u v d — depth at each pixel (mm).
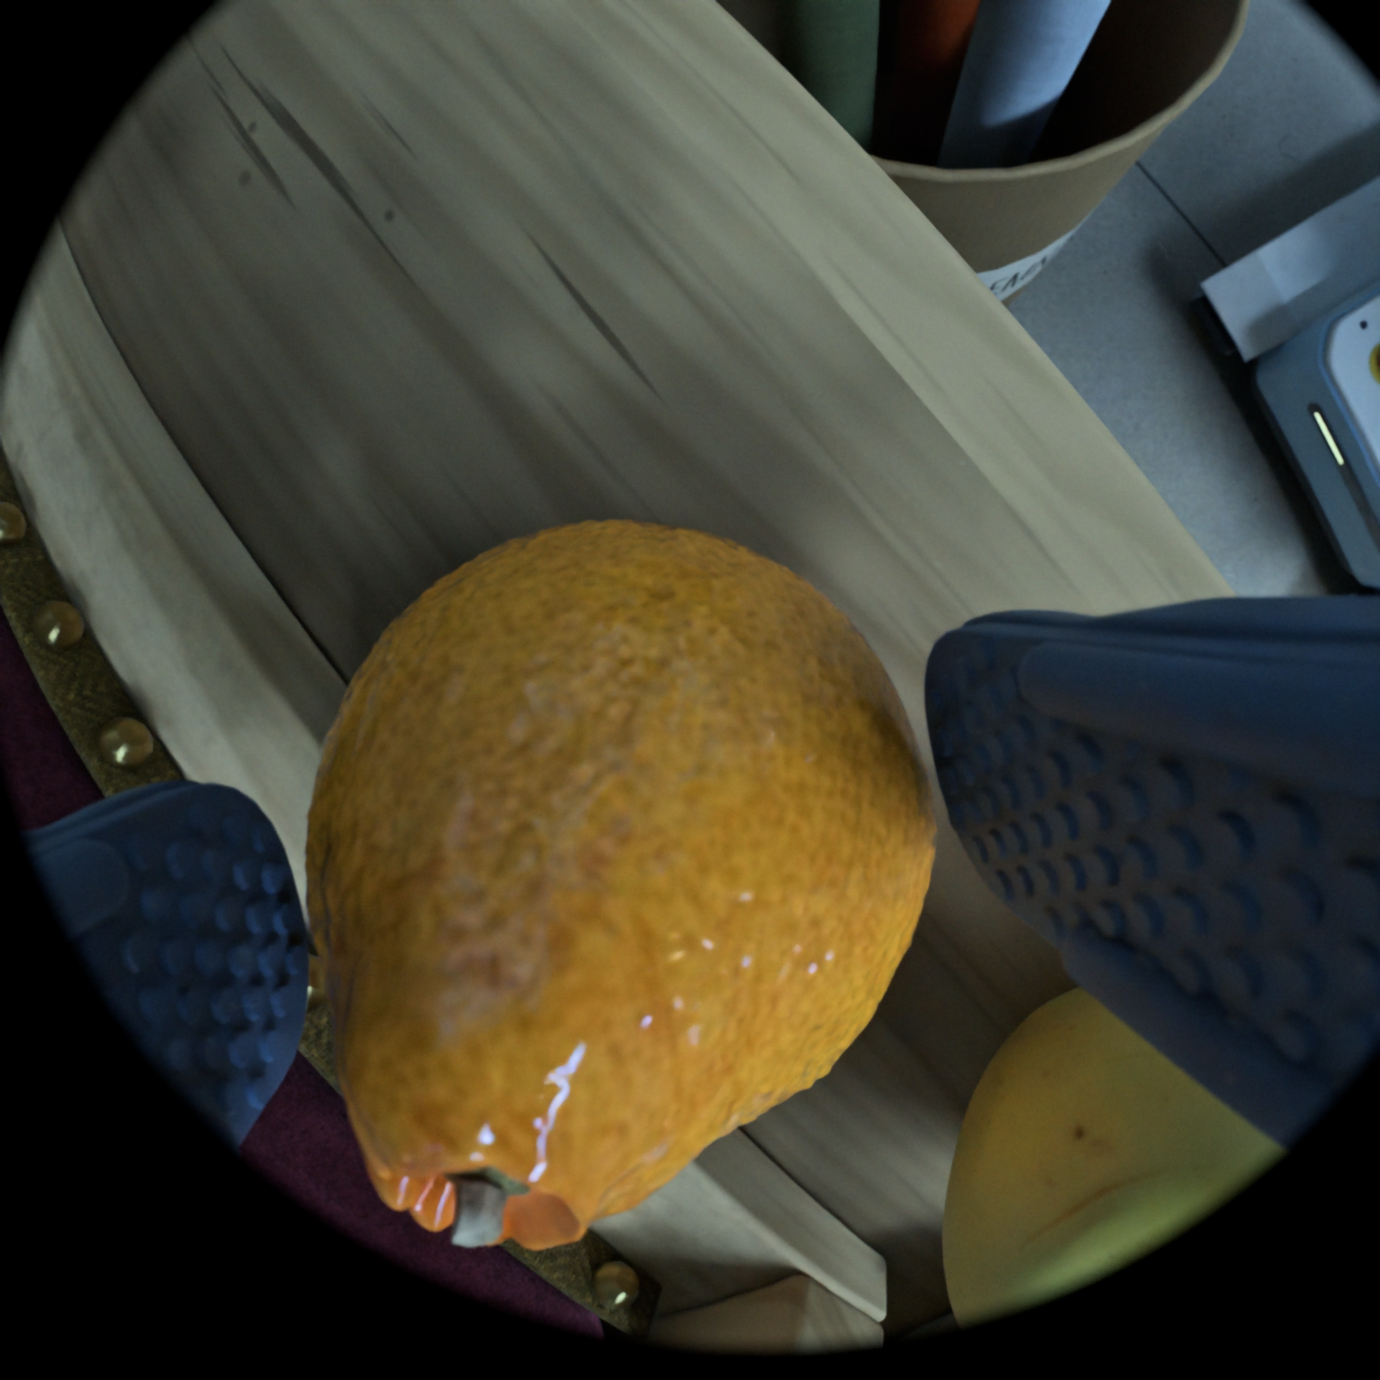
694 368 110
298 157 115
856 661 71
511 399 115
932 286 104
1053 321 844
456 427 116
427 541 119
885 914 63
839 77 505
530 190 111
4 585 97
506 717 55
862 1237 123
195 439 124
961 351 105
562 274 111
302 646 118
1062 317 842
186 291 121
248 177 117
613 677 58
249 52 115
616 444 113
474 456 116
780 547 111
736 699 58
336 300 117
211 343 121
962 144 532
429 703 57
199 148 118
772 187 106
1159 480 846
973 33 425
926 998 116
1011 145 505
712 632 62
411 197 113
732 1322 99
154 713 110
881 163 384
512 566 69
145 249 122
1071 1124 70
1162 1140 63
